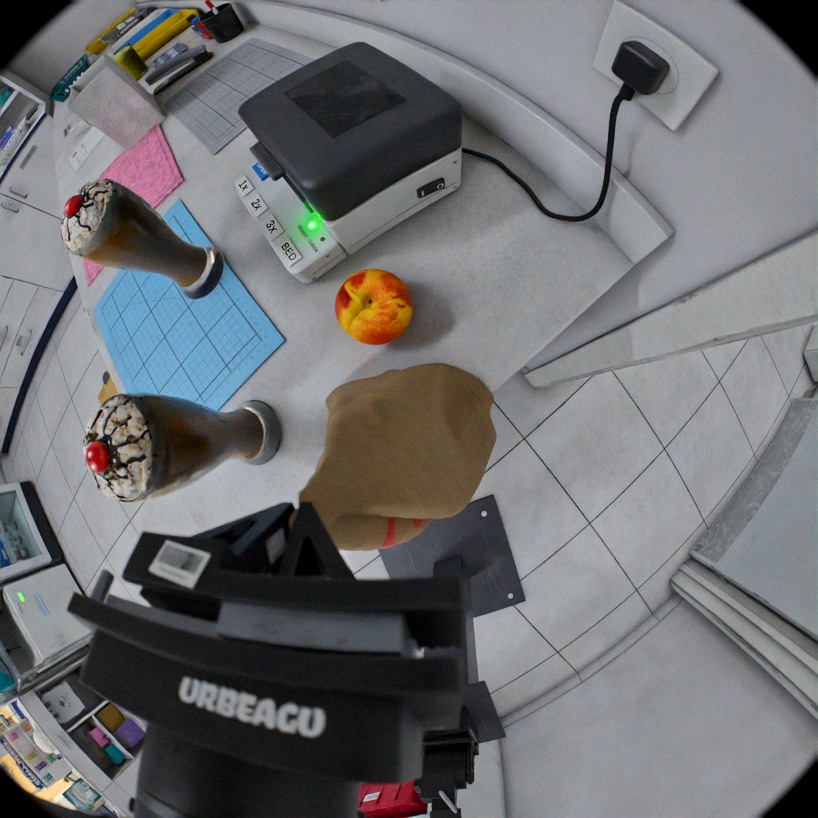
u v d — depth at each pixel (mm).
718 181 162
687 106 125
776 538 741
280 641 62
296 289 374
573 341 687
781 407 1073
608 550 1197
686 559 1154
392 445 202
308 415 375
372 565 1295
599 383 1192
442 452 271
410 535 272
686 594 1020
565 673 1219
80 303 1462
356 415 214
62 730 794
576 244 340
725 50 55
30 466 1566
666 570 1166
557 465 1216
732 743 363
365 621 65
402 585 68
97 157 424
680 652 877
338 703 52
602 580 1201
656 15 72
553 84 220
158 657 57
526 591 1235
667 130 167
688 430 1150
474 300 354
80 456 1472
